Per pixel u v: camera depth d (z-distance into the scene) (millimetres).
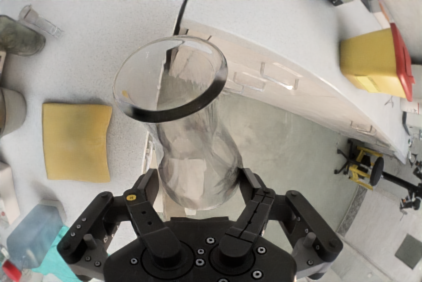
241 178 148
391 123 458
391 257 907
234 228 69
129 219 105
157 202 1242
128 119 245
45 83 195
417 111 360
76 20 183
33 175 219
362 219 1697
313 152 1499
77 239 61
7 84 166
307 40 277
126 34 213
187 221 85
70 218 254
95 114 213
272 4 245
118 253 60
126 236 287
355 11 290
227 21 240
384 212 1344
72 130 210
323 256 55
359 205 1834
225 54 436
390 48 151
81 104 206
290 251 1845
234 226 72
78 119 210
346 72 294
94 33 199
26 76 179
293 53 277
